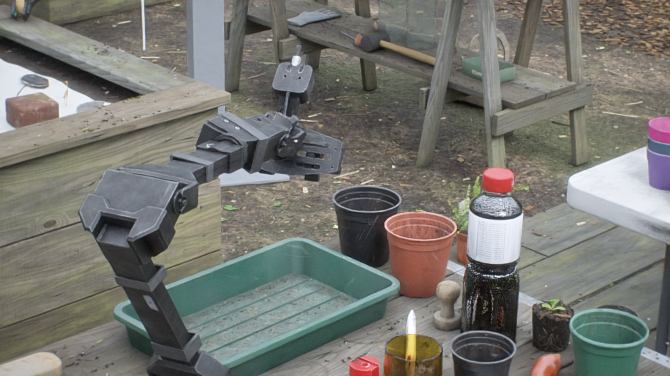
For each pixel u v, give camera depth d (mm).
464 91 4787
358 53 5108
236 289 2291
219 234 3837
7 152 3297
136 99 3636
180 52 6048
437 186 4785
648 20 6598
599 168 2974
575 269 4251
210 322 2213
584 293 4114
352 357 2126
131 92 3869
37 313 3502
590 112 5481
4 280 3407
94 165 3492
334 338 2168
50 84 3929
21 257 3421
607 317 2029
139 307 1663
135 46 6118
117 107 3580
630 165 2992
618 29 6488
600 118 5415
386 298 2222
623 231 4500
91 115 3525
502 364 1958
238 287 2293
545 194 4757
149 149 3593
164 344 1718
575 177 2928
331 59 6000
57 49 3995
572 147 4964
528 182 4848
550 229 4506
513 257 2084
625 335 2023
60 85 3922
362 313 2193
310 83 1951
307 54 5831
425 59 4964
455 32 4719
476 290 2101
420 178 4847
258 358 2056
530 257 4321
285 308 2259
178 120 3630
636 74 5890
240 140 1767
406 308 2268
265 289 2316
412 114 5416
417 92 5644
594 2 6858
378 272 2257
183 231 3747
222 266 2266
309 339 2124
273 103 5502
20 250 3413
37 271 3465
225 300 2277
